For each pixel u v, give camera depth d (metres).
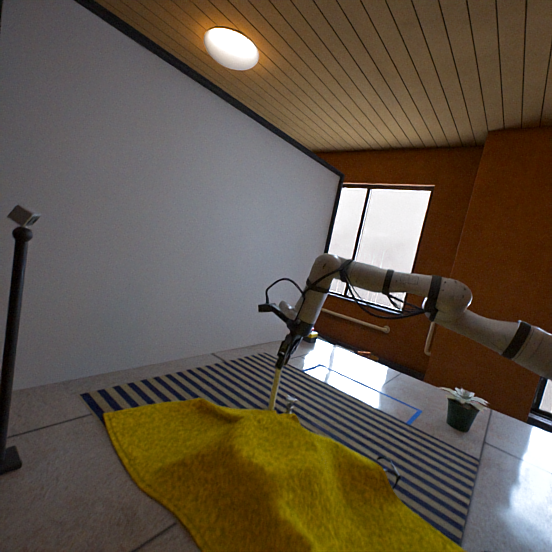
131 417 0.771
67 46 0.723
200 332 1.228
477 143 2.490
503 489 0.790
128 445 0.675
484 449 0.967
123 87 0.830
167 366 1.098
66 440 0.660
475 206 2.292
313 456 0.620
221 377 1.094
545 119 1.972
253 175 1.262
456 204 2.626
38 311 0.793
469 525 0.649
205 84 0.991
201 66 2.166
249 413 0.863
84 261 0.850
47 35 0.692
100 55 0.775
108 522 0.503
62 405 0.771
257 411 0.884
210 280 1.209
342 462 0.693
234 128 1.138
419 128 2.434
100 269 0.887
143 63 0.855
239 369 1.192
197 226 1.108
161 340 1.096
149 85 0.880
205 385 1.014
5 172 0.688
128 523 0.508
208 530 0.518
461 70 1.675
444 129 2.369
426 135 2.530
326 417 0.966
